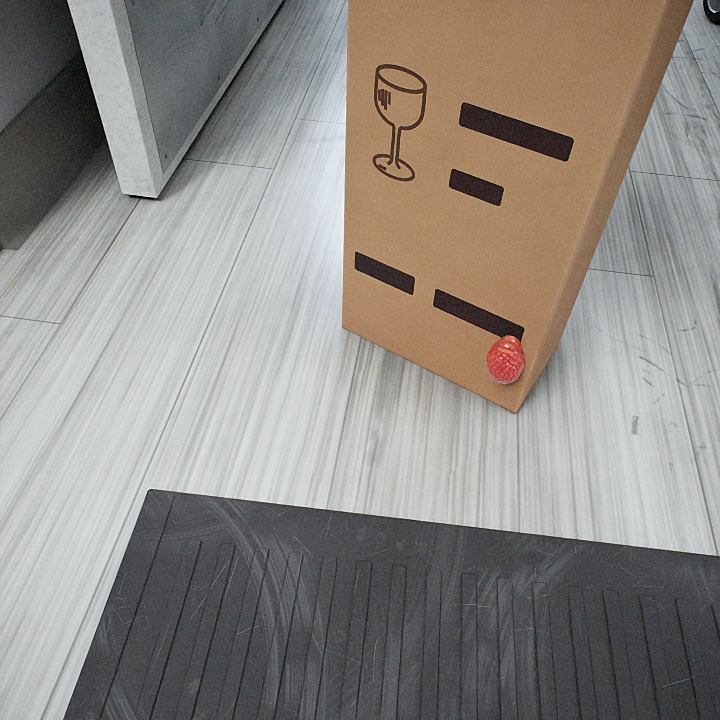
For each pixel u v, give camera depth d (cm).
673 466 55.4
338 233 74.8
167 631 44.5
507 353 52.2
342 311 63.1
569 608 46.7
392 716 41.5
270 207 77.7
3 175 69.0
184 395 58.7
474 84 40.6
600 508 52.5
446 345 57.7
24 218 72.9
